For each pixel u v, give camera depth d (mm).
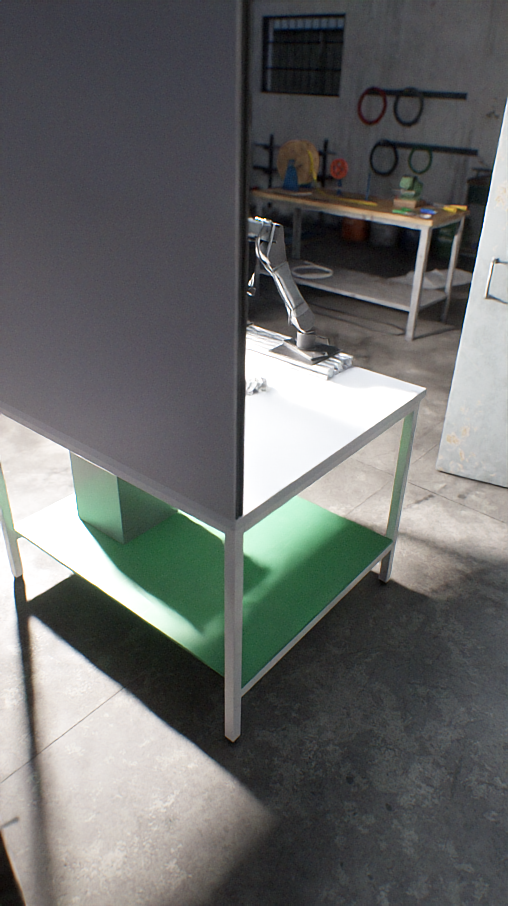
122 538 2311
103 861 1618
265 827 1700
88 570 2205
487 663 2193
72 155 1332
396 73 6903
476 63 6364
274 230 1943
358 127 7406
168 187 1199
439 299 4956
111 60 1169
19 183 1482
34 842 1653
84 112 1263
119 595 2105
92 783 1792
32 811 1721
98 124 1251
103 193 1317
